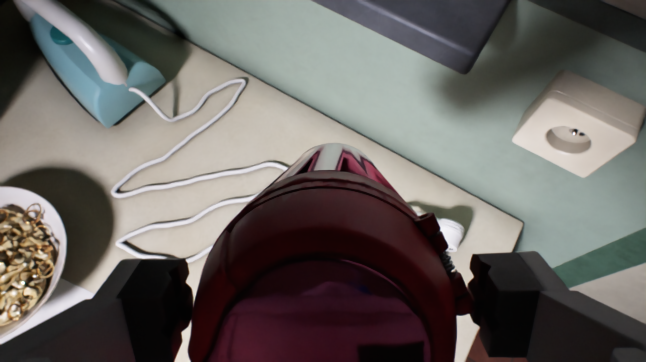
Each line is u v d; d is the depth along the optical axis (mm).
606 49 370
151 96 702
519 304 92
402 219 100
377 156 676
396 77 542
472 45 333
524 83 444
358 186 109
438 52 347
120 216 618
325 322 83
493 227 637
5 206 583
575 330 85
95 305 88
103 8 773
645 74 369
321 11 520
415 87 538
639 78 374
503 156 552
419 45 352
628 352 73
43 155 651
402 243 89
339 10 369
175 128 680
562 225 602
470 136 556
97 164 649
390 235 89
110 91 621
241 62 719
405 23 343
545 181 547
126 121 681
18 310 529
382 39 502
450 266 106
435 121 570
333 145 277
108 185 637
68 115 681
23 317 521
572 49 386
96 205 623
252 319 84
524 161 539
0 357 75
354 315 83
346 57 563
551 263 699
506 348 96
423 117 577
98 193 631
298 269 83
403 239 91
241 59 711
